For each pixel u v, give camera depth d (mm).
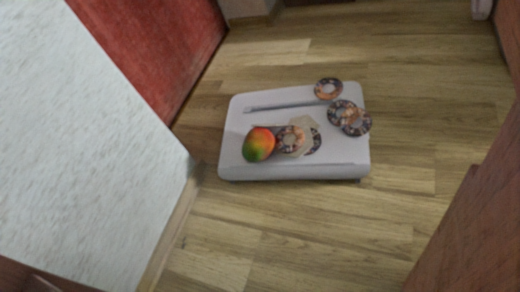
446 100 966
